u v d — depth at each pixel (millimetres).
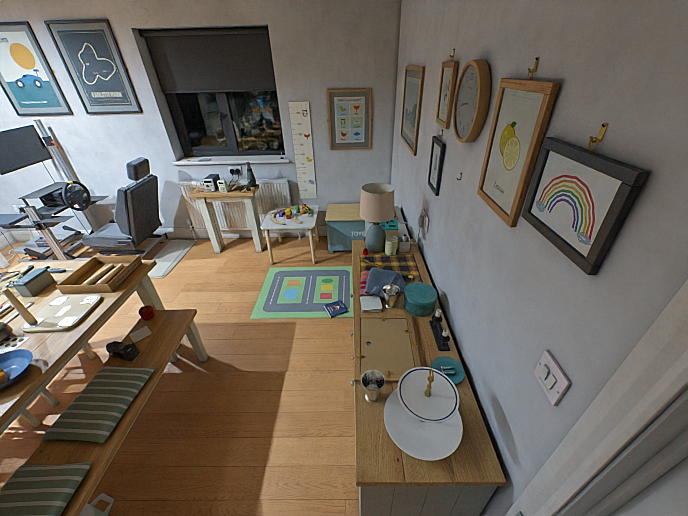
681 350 393
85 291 1664
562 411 639
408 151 2285
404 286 1571
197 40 2741
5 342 1382
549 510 668
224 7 2507
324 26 2575
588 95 555
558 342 648
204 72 2882
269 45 2760
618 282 499
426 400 871
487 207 975
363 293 1512
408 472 866
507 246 853
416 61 1964
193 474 1572
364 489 911
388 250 1814
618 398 483
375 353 1204
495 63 906
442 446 893
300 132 3045
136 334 1801
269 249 3099
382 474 863
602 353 534
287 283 2913
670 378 407
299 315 2537
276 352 2226
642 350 441
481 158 1013
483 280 1014
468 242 1138
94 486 1171
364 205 1695
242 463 1610
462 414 1004
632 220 473
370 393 1003
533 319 736
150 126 3028
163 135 3075
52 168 3271
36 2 2495
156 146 3137
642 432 462
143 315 1855
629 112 475
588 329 565
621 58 487
